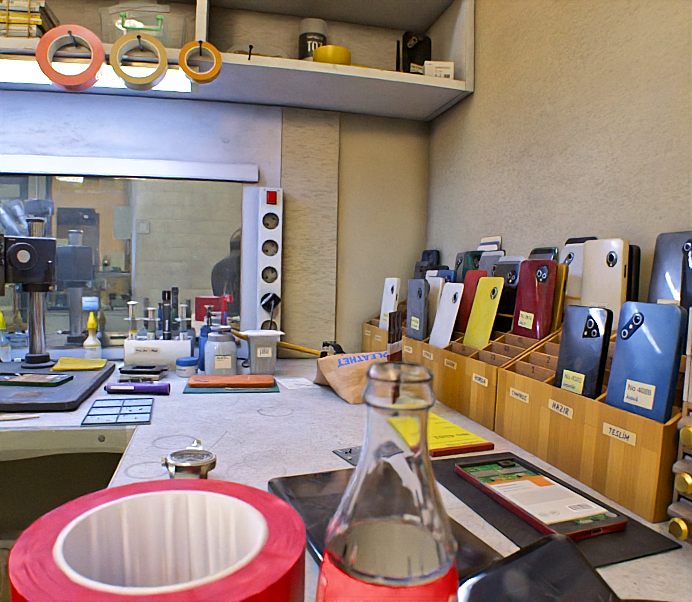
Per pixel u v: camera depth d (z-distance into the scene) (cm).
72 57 89.9
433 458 58.1
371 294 129.6
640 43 62.4
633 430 44.1
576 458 51.6
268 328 120.8
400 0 110.3
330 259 125.2
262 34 117.2
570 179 77.0
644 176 62.8
